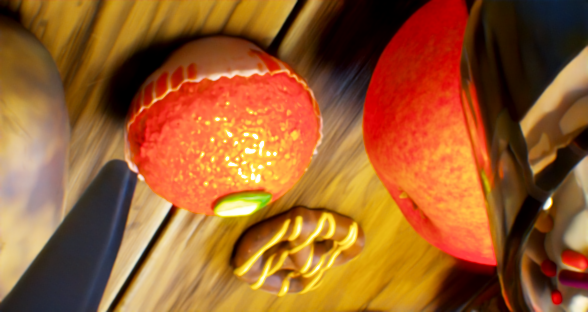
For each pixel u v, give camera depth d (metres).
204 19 0.326
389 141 0.299
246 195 0.317
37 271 0.100
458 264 0.459
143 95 0.320
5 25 0.295
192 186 0.316
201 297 0.445
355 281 0.455
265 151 0.313
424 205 0.299
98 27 0.321
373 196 0.410
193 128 0.310
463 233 0.300
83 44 0.326
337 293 0.461
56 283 0.100
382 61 0.311
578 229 0.143
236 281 0.440
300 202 0.405
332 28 0.337
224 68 0.315
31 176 0.283
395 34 0.317
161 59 0.336
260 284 0.428
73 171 0.371
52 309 0.097
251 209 0.321
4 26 0.294
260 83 0.315
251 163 0.313
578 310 0.153
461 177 0.288
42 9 0.313
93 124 0.354
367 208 0.416
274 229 0.406
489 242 0.301
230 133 0.309
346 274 0.450
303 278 0.433
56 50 0.326
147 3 0.317
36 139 0.281
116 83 0.341
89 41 0.325
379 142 0.303
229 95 0.311
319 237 0.425
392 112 0.298
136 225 0.400
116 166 0.118
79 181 0.375
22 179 0.281
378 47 0.347
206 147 0.310
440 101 0.288
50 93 0.288
